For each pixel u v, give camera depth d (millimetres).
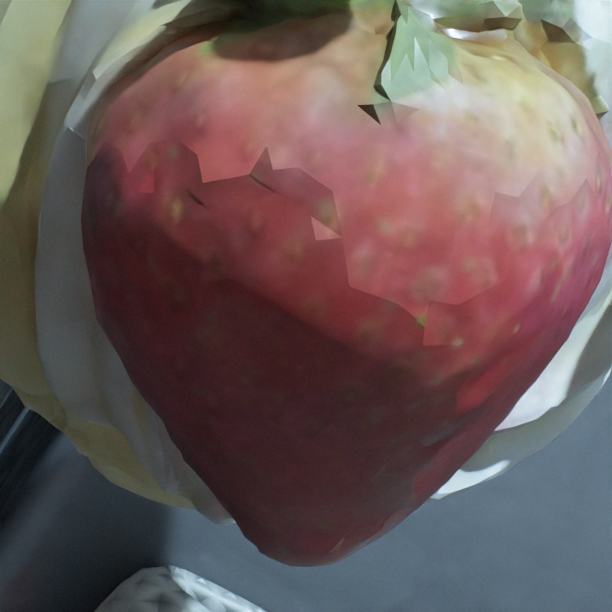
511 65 100
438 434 104
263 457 103
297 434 100
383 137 91
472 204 93
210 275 93
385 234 92
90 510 218
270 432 100
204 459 106
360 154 91
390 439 101
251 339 95
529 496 221
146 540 219
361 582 223
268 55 93
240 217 92
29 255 114
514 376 106
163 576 214
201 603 218
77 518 218
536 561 224
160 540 219
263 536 112
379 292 93
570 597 226
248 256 92
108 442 121
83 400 117
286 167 90
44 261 109
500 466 130
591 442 219
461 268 94
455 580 224
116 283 98
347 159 91
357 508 109
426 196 92
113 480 130
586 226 101
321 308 93
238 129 92
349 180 91
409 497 112
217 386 98
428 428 102
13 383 122
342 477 104
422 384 97
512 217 95
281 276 92
